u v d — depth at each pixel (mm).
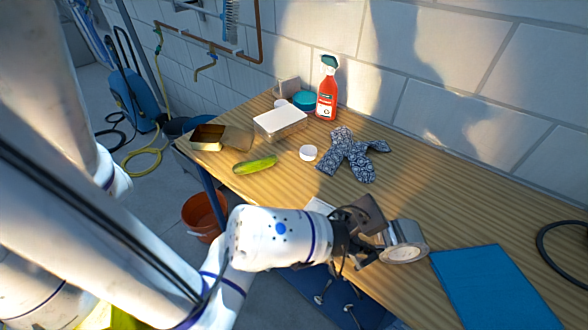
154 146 2350
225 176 876
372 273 645
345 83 1124
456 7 736
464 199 813
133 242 253
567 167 773
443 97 892
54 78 333
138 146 2348
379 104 1072
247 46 1408
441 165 922
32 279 499
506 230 735
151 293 304
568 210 786
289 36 1179
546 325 554
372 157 949
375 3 867
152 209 1857
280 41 1233
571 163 761
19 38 274
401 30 861
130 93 2104
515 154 845
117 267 269
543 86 707
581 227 744
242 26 1345
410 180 869
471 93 831
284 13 1127
